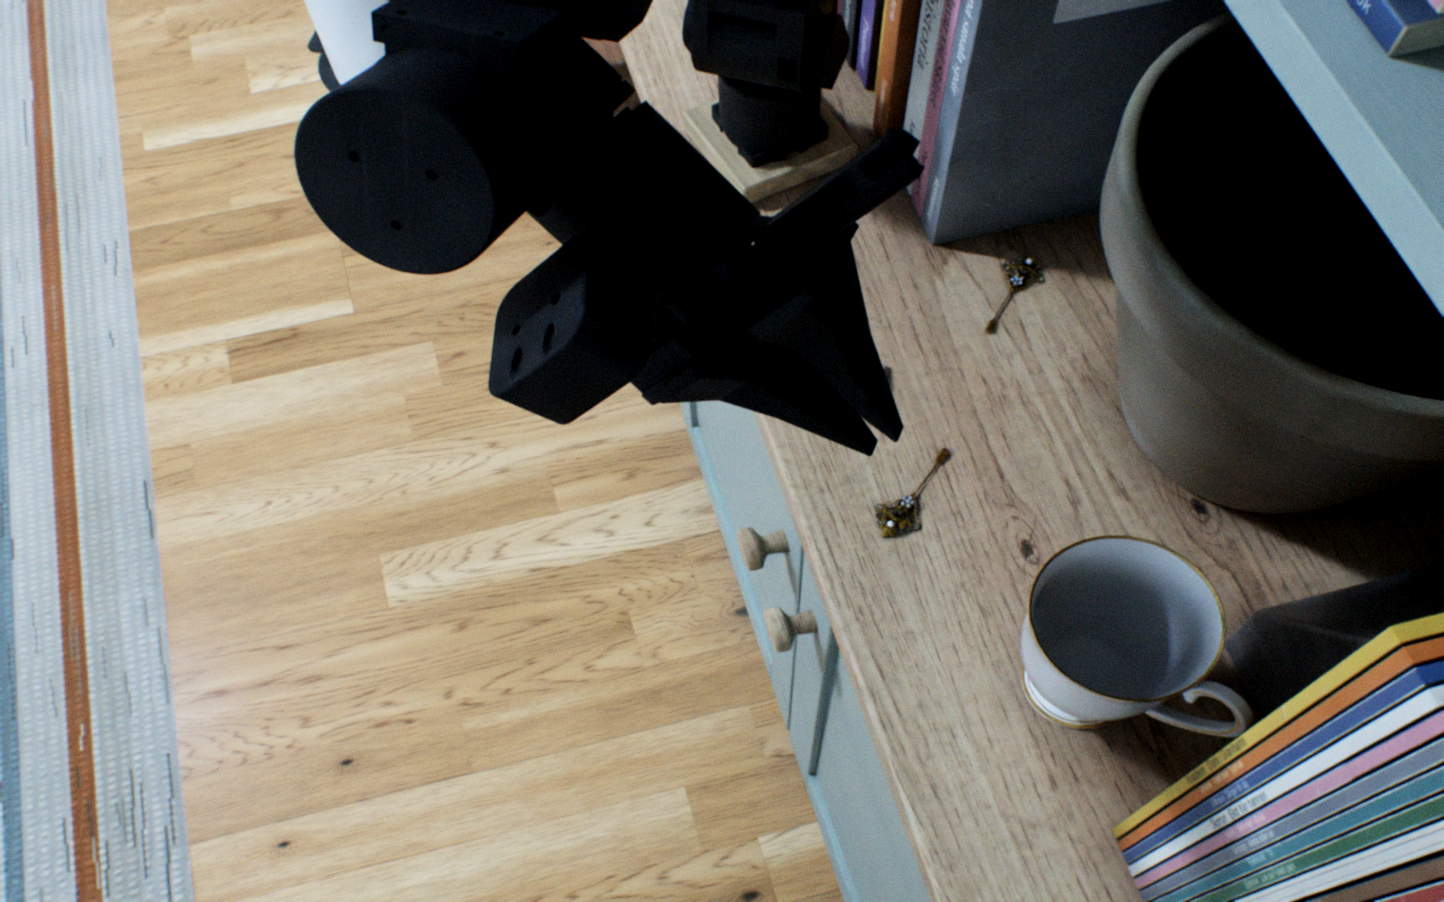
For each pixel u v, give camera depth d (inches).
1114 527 27.89
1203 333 20.91
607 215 16.74
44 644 54.14
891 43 30.12
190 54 70.75
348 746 52.08
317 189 14.93
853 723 33.85
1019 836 24.79
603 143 16.51
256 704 52.99
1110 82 27.61
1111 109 28.47
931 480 28.51
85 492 57.57
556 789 51.11
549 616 54.63
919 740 25.72
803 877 49.34
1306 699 16.02
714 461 50.69
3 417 59.52
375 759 51.81
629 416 59.27
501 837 50.25
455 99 14.11
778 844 49.95
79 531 56.65
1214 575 27.31
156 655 53.85
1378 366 28.98
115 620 54.61
